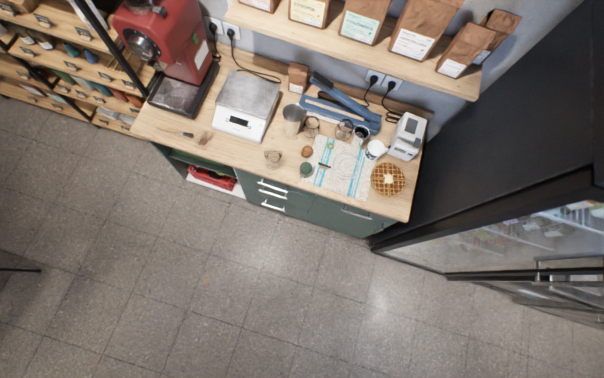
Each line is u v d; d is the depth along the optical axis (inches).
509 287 76.53
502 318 87.85
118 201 87.10
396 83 56.09
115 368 74.99
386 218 60.73
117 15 39.76
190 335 78.74
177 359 76.86
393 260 89.78
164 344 77.56
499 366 83.86
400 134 55.28
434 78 41.64
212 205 89.40
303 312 83.08
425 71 41.85
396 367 81.25
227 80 56.20
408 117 56.50
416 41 39.02
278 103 60.52
